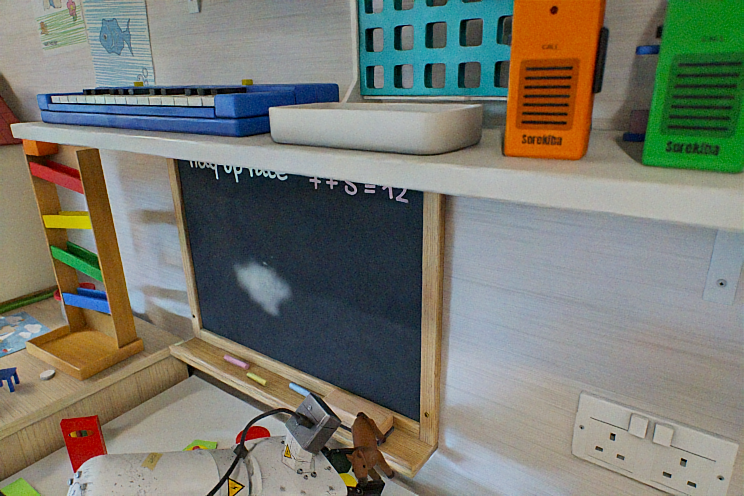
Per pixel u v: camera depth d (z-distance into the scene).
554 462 0.608
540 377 0.586
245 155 0.424
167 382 1.030
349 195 0.669
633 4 0.429
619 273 0.499
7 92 1.262
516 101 0.318
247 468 0.470
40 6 1.034
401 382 0.711
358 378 0.763
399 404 0.726
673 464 0.512
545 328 0.564
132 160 0.995
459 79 0.473
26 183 1.180
